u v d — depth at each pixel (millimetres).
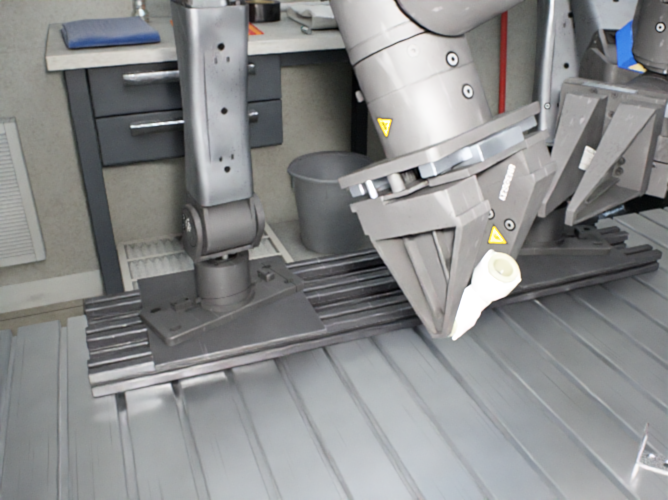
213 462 572
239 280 708
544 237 848
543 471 563
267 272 774
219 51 561
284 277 780
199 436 601
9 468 563
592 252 853
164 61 1413
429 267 354
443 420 621
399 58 311
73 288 2111
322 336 727
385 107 324
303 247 2041
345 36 329
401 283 356
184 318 699
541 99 778
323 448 601
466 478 555
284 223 2204
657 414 626
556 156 442
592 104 445
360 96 358
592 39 606
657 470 561
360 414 629
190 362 654
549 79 773
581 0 632
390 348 727
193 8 531
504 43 2203
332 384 670
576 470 562
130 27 1494
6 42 1725
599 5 613
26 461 571
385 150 342
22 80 1782
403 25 307
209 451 584
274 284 765
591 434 602
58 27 1670
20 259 1946
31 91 1804
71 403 642
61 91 1835
